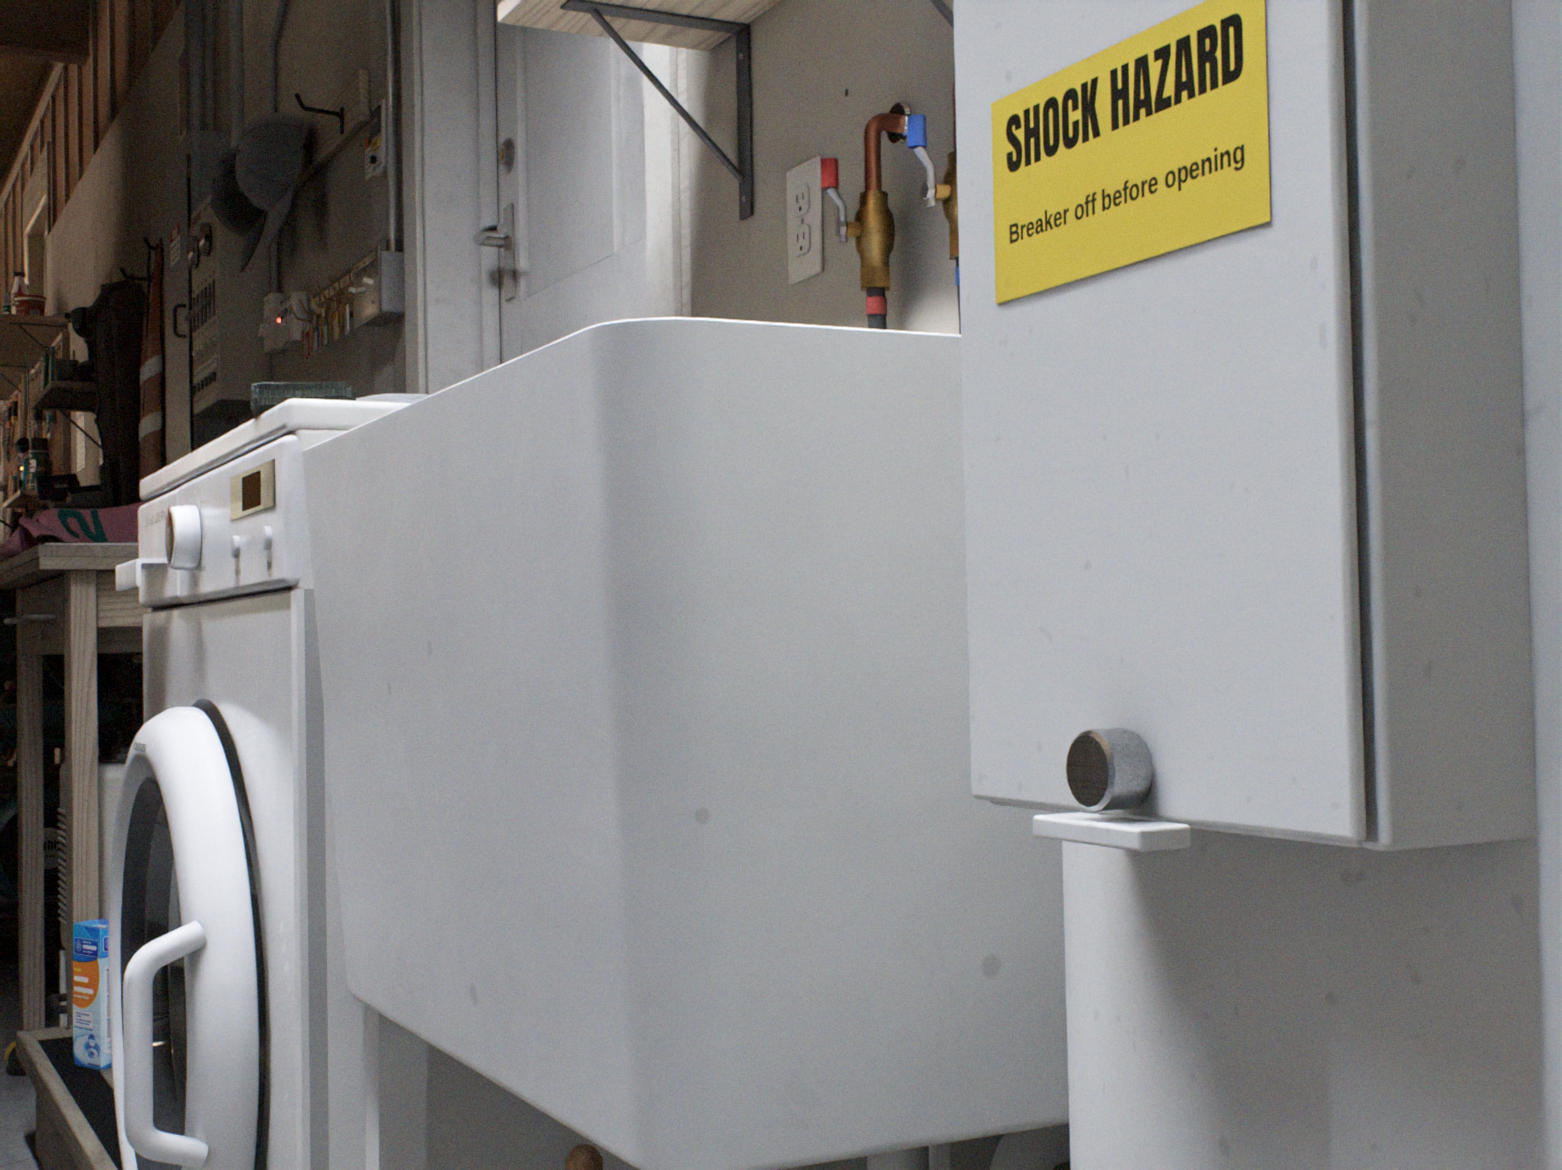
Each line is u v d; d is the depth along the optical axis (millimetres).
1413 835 370
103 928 2596
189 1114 1317
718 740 754
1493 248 386
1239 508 395
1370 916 415
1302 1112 432
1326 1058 426
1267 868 441
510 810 884
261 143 3555
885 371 785
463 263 3086
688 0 1930
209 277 4102
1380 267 372
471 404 897
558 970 839
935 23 1680
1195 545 407
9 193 9234
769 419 761
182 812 1367
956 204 1568
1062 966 831
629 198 2650
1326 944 426
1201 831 464
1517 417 387
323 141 3579
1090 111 439
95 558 2984
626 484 751
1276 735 385
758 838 763
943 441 798
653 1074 763
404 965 1063
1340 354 369
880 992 790
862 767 784
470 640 921
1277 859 438
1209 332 403
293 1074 1244
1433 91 380
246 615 1373
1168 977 478
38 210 8135
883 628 787
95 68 6554
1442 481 377
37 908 3672
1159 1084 484
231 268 4039
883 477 785
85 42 6602
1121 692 430
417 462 980
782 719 766
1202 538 405
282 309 3834
